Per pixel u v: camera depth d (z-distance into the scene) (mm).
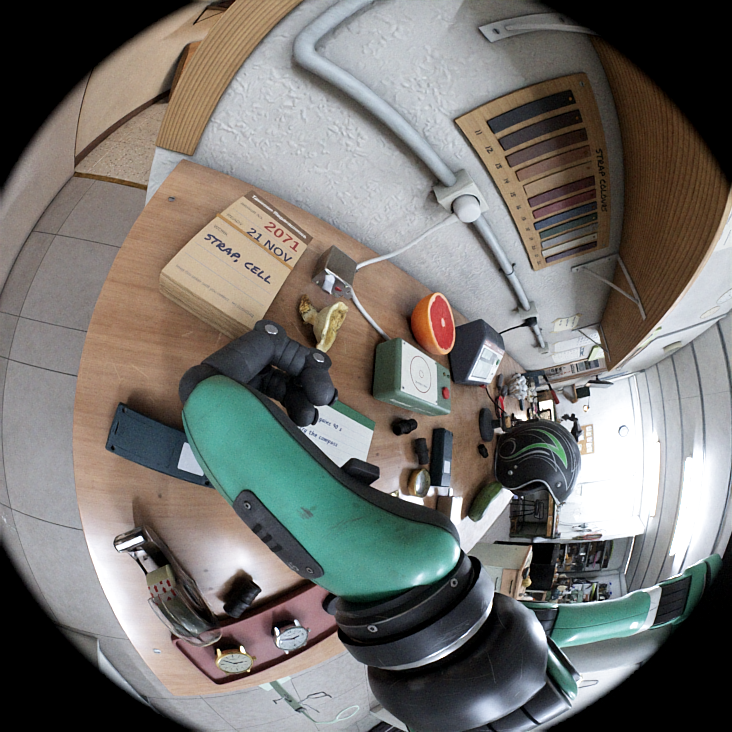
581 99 73
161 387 146
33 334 290
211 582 122
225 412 76
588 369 1942
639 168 98
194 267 149
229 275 171
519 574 1288
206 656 71
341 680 683
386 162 238
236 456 71
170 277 134
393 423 333
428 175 256
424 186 275
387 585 55
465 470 472
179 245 169
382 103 145
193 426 78
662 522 1039
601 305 564
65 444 370
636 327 344
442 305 405
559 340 908
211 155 184
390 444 320
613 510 2455
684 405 1034
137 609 60
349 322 315
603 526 2373
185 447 134
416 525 68
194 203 181
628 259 280
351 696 617
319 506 69
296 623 138
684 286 118
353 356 307
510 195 263
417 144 193
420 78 121
